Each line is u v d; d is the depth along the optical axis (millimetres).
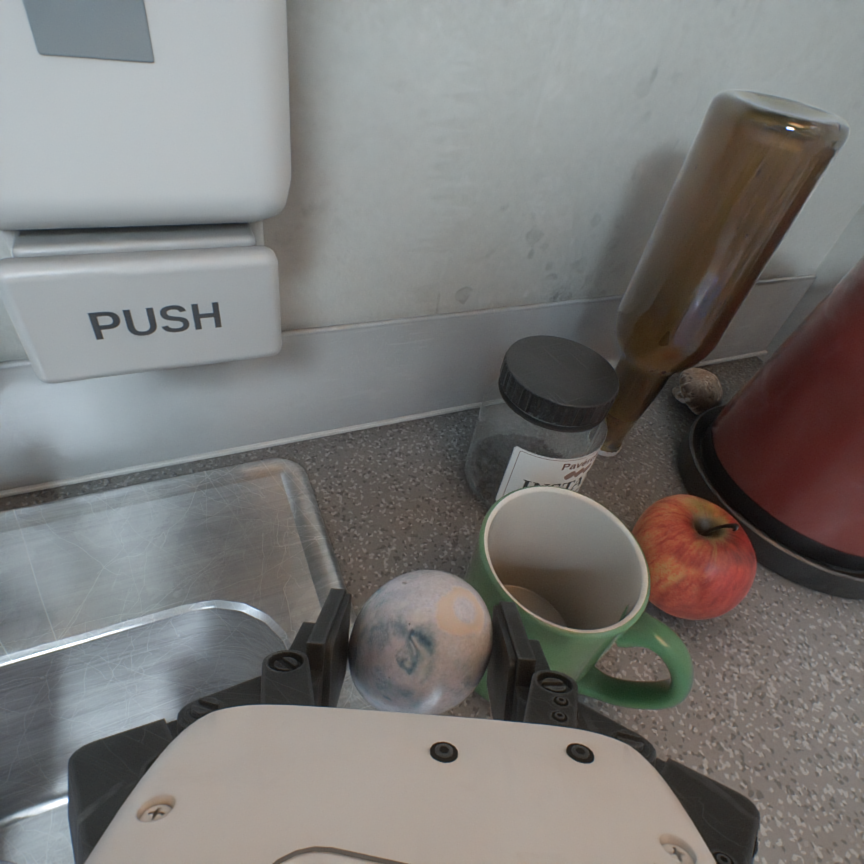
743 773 276
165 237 190
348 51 249
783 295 531
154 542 320
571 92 306
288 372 354
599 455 435
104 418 323
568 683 143
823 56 359
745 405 387
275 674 135
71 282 175
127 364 203
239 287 200
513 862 76
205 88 159
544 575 313
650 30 299
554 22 276
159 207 177
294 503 353
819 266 533
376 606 172
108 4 138
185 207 180
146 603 293
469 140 302
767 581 367
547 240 374
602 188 362
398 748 100
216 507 343
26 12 133
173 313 196
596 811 88
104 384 308
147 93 154
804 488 346
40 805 358
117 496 337
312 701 125
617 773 99
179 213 181
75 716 315
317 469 381
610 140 338
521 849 79
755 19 320
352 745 100
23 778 333
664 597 314
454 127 293
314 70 249
